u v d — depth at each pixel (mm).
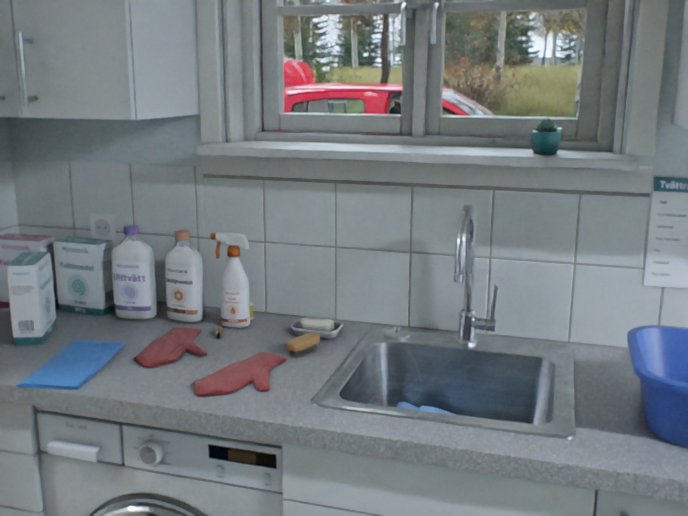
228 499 1531
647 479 1211
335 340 1833
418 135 1942
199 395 1500
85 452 1575
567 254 1782
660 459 1260
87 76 1676
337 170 1895
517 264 1823
